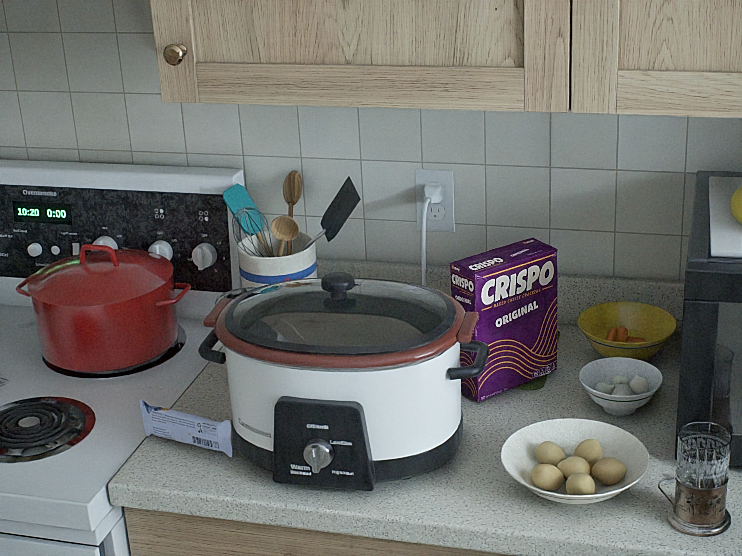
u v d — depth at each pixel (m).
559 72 1.641
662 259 2.037
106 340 2.000
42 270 2.118
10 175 2.244
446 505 1.636
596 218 2.041
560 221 2.060
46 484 1.743
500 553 1.593
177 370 2.047
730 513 1.585
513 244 1.893
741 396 1.626
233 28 1.752
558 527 1.577
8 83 2.247
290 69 1.744
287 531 1.718
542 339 1.908
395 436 1.644
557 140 2.006
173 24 1.766
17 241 2.282
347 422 1.617
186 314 2.232
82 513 1.698
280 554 1.738
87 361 2.014
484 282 1.806
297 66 1.740
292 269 2.039
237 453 1.785
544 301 1.892
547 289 1.887
